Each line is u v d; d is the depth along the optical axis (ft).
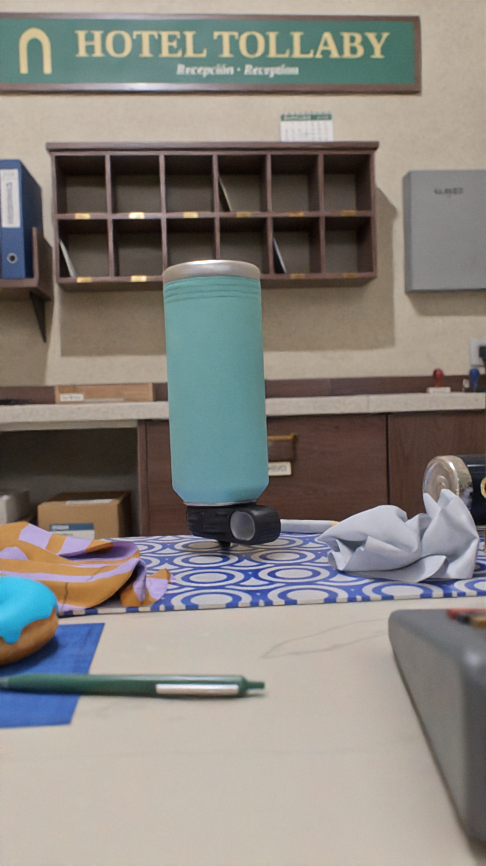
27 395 7.692
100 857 0.810
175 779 0.972
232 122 7.843
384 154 7.971
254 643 1.501
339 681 1.289
